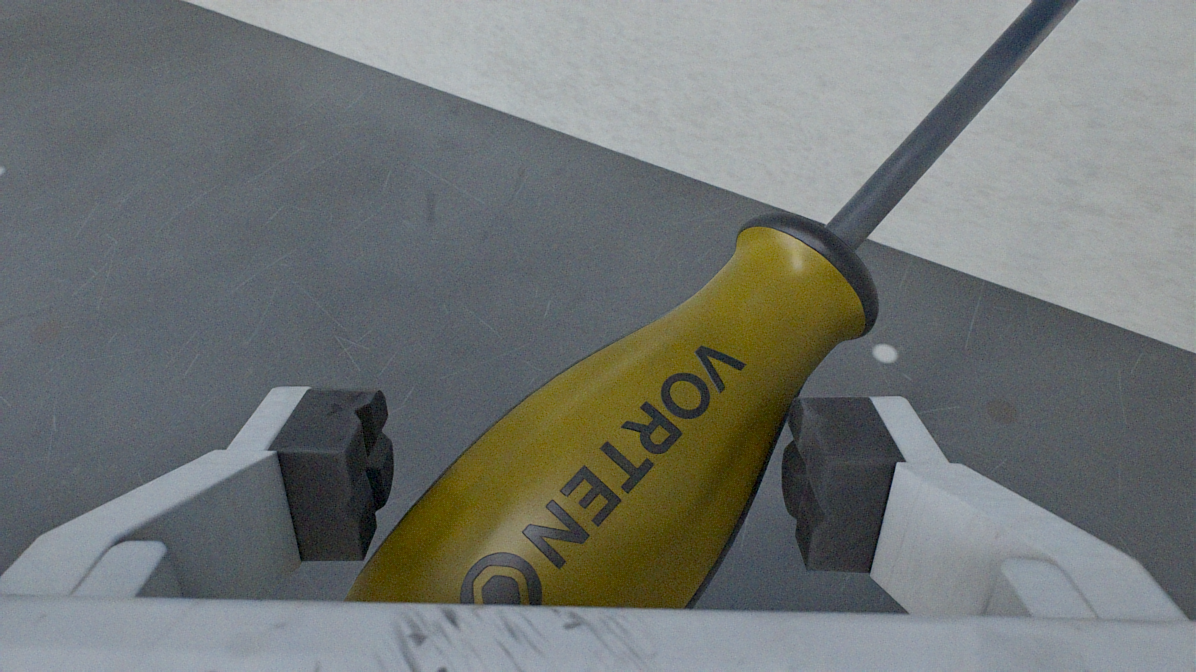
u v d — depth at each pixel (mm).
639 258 297
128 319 291
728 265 115
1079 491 226
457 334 278
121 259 313
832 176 288
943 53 234
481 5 327
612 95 321
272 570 95
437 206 323
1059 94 224
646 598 93
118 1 460
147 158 357
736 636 56
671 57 291
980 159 251
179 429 258
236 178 343
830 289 108
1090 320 266
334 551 98
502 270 297
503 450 99
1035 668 53
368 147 353
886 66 247
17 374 277
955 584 85
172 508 80
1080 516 221
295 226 320
